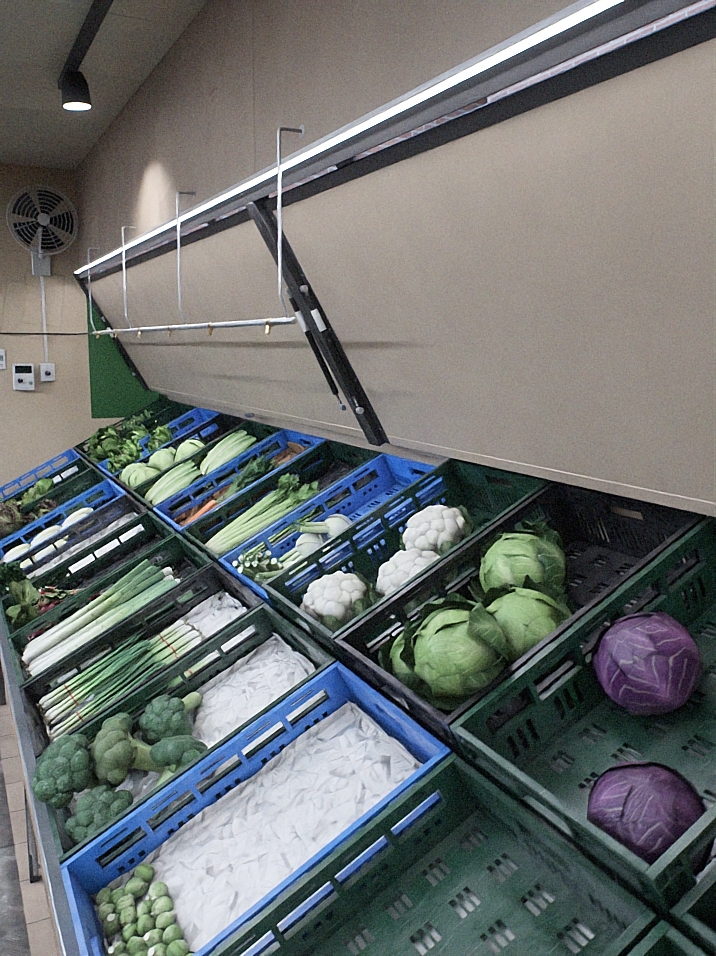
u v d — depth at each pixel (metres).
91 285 4.600
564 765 1.277
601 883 0.950
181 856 1.444
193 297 3.101
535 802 1.099
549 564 1.532
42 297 4.685
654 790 0.985
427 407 2.008
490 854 1.175
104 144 3.852
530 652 1.298
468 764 1.254
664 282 1.158
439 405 1.949
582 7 0.969
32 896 2.341
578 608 1.590
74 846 1.506
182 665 1.868
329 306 2.136
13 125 3.723
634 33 4.772
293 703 1.573
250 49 2.085
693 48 0.924
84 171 4.386
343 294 2.027
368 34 1.536
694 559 1.436
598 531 1.719
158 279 3.362
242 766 1.526
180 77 2.660
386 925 1.145
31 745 1.959
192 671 1.955
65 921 1.363
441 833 1.232
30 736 1.862
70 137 3.933
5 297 4.606
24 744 1.964
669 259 1.127
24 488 4.353
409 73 1.416
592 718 1.322
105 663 2.154
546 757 1.291
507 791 1.185
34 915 2.263
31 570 3.244
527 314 1.461
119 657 2.165
